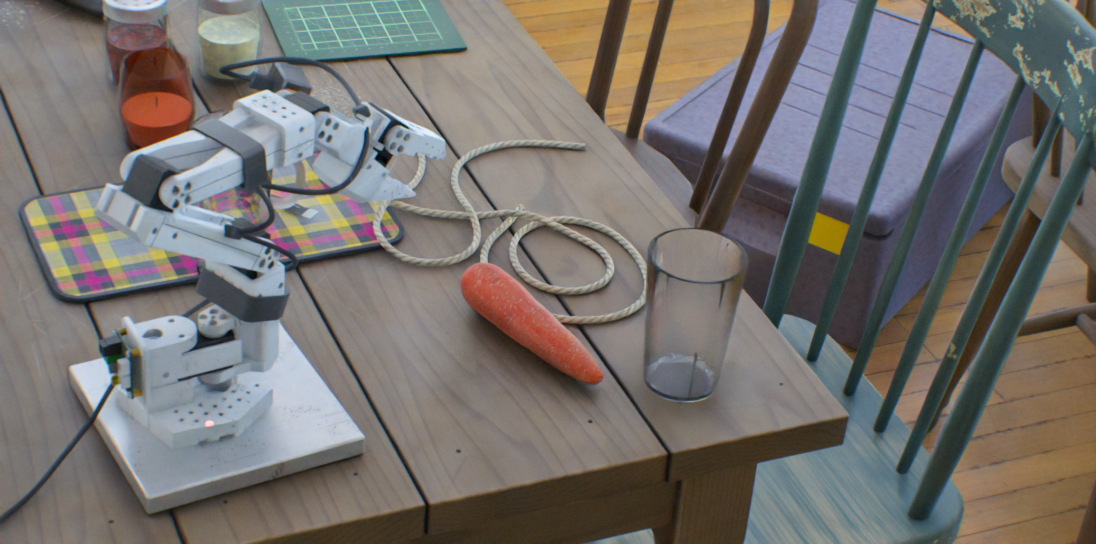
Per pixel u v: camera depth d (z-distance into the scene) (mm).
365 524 1493
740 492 1701
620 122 3503
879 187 2951
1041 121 2593
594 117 1990
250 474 1499
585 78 3621
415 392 1615
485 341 1677
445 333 1682
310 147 1475
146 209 1382
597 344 1685
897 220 2917
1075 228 2476
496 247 1791
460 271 1757
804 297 3013
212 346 1512
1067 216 1818
